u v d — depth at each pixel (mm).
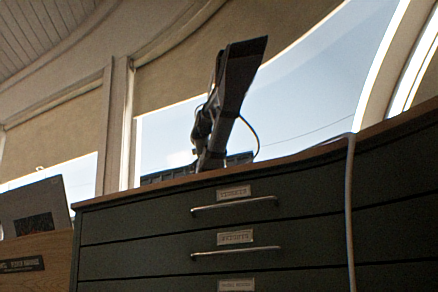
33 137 2400
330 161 576
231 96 699
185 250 705
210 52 1661
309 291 556
